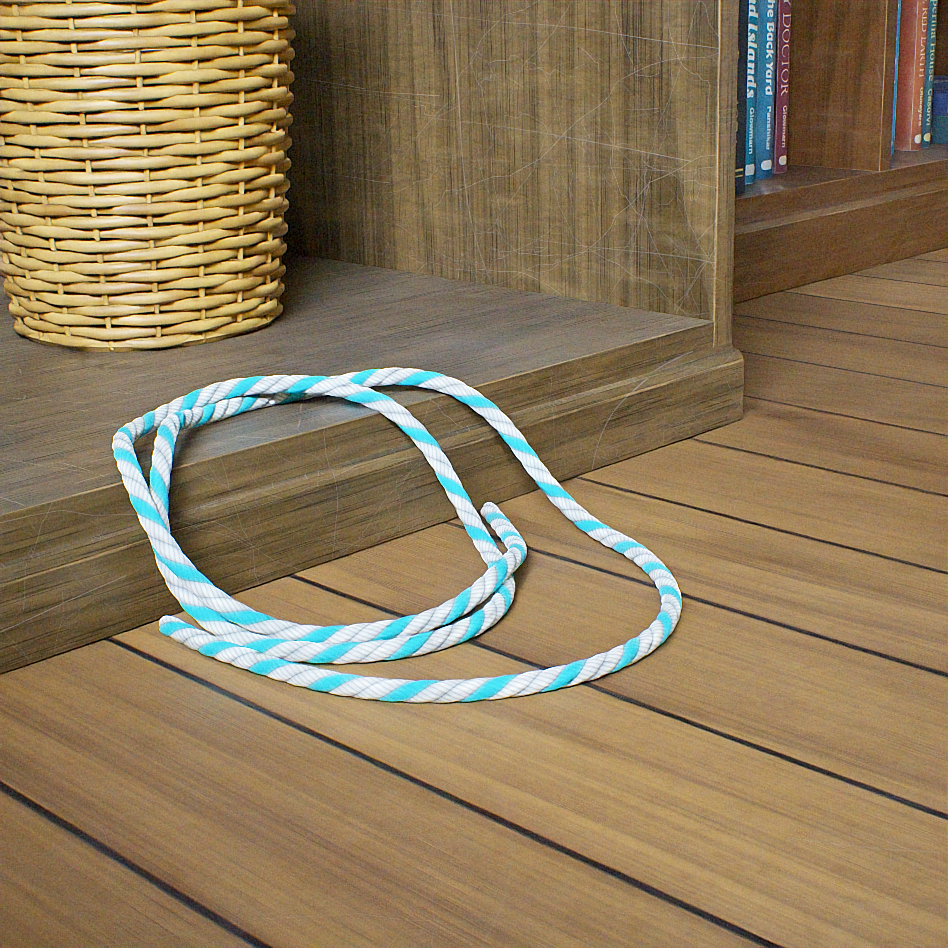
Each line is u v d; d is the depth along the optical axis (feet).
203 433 2.740
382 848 1.895
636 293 3.612
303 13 4.173
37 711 2.267
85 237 3.244
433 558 2.808
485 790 2.022
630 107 3.507
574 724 2.189
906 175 5.338
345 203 4.225
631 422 3.312
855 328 4.427
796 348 4.222
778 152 5.224
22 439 2.732
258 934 1.733
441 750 2.127
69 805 2.011
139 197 3.216
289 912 1.772
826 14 5.226
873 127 5.199
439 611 2.489
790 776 2.037
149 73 3.124
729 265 3.479
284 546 2.721
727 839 1.896
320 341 3.382
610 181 3.592
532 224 3.783
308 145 4.275
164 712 2.255
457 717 2.218
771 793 1.997
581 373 3.204
